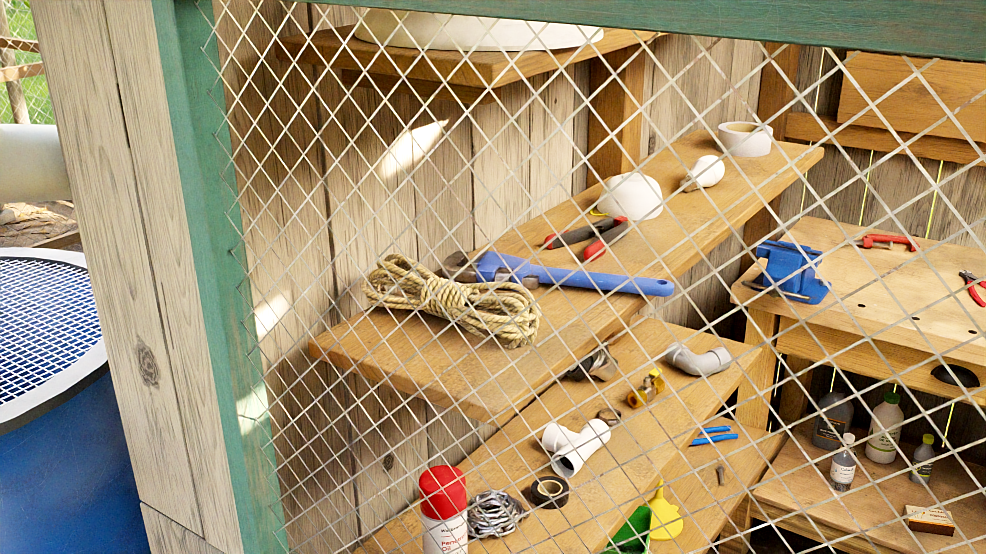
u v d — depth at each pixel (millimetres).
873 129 2432
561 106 1628
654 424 1605
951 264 2249
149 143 765
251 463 853
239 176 1041
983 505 2337
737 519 2444
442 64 838
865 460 2530
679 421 1613
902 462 2518
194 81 699
